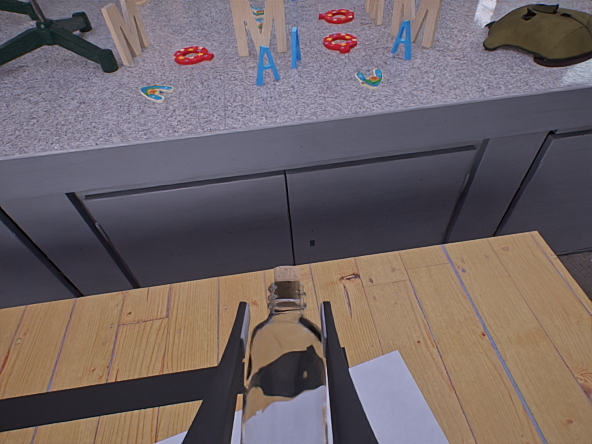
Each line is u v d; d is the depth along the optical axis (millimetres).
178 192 686
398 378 416
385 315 468
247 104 624
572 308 462
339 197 755
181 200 701
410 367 424
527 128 657
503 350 431
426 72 665
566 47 654
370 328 457
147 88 667
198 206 719
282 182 703
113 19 689
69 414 409
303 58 727
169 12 931
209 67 721
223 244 813
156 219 729
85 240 744
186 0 984
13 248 733
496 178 778
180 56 744
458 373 417
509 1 864
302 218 786
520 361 422
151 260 819
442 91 620
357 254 912
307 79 671
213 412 127
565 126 666
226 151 603
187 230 764
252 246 832
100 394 421
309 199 747
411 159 706
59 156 568
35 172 583
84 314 490
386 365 426
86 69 741
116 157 583
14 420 408
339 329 458
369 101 611
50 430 399
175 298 500
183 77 699
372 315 468
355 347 442
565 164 776
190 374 431
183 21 887
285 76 682
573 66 651
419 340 444
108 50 709
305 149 622
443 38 754
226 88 664
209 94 652
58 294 863
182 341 458
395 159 704
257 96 640
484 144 716
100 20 916
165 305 493
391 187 754
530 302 470
